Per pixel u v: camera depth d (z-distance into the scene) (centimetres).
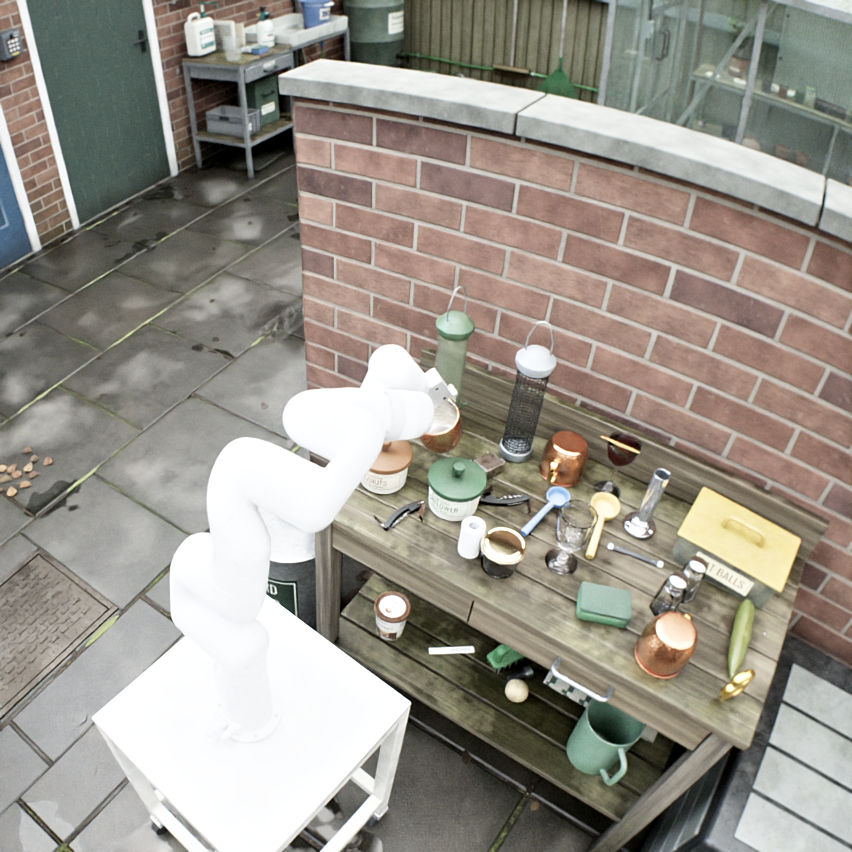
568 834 167.7
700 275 113.0
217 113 472.5
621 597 119.1
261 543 95.5
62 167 418.6
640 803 134.0
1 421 315.4
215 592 101.1
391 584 197.5
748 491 122.7
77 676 220.2
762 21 191.9
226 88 490.9
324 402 95.9
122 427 301.2
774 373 112.5
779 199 92.0
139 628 230.1
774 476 124.0
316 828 179.3
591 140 109.7
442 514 139.7
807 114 323.0
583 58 475.9
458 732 192.2
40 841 184.7
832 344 100.6
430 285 158.5
